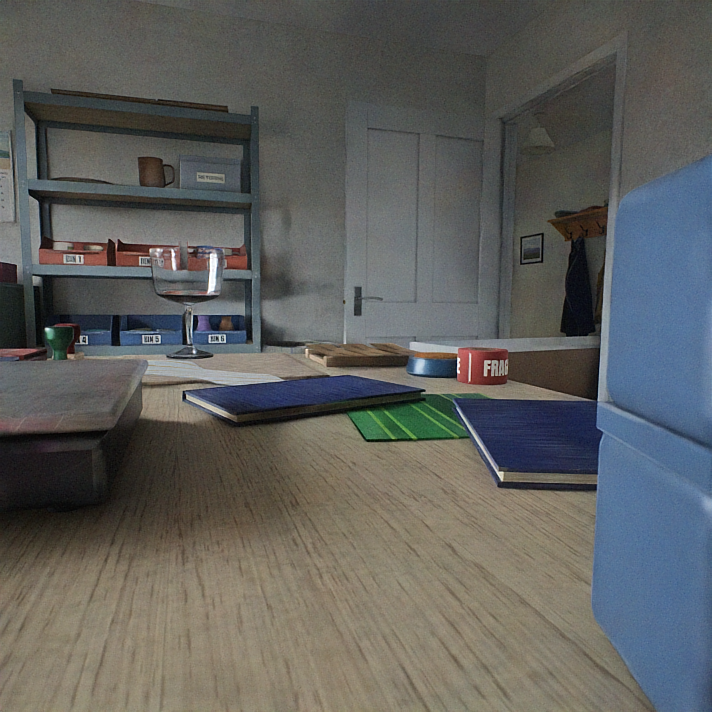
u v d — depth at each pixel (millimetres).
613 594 140
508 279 3151
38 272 2259
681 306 110
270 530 229
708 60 1818
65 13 2508
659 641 117
